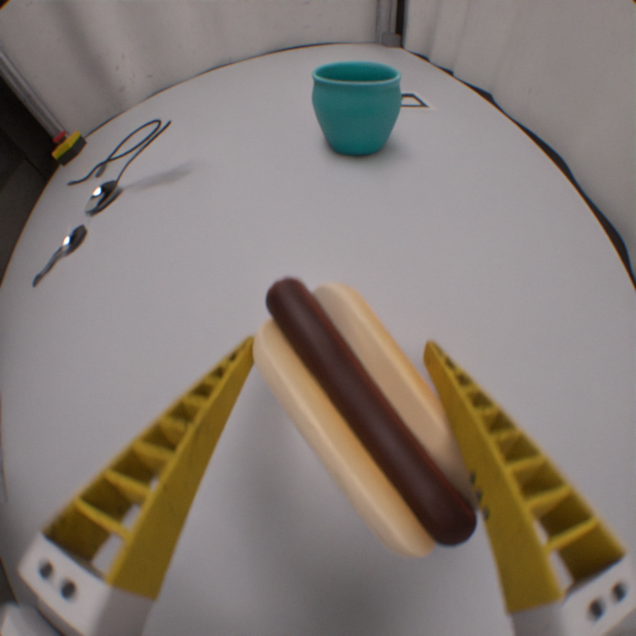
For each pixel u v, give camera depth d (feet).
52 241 0.779
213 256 0.586
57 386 0.514
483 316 0.473
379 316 0.496
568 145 0.585
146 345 0.525
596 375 0.388
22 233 0.949
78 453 0.442
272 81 0.997
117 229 0.691
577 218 0.540
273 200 0.629
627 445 0.303
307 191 0.628
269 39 1.211
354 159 0.662
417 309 0.493
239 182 0.674
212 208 0.647
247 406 0.461
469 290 0.495
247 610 0.302
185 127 0.899
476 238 0.537
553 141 0.646
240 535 0.373
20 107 1.127
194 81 1.259
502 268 0.505
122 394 0.489
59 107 0.949
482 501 0.165
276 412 0.453
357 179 0.629
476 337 0.461
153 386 0.490
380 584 0.315
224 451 0.434
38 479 0.409
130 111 1.290
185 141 0.837
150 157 0.842
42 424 0.475
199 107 0.981
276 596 0.317
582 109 0.420
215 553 0.358
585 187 0.565
